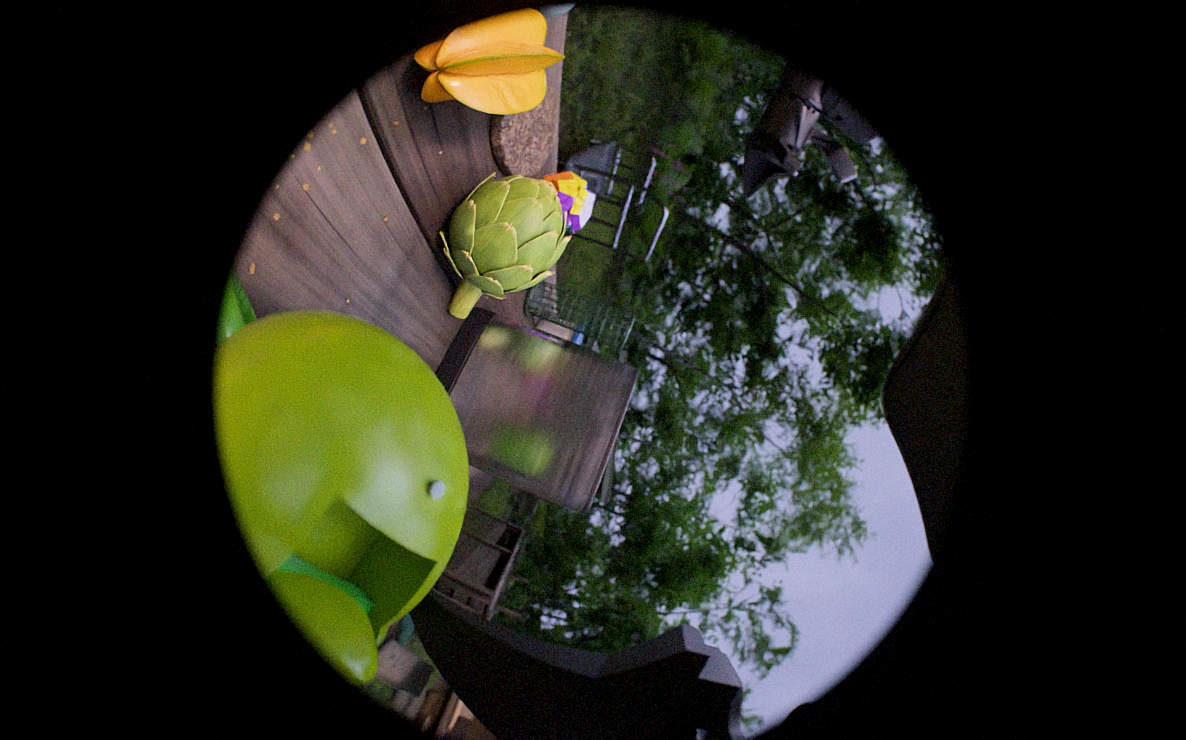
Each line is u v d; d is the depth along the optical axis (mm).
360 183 62
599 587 5440
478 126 106
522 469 213
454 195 136
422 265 146
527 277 162
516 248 136
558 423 228
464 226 124
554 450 221
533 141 160
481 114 99
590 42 543
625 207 1266
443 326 209
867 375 4078
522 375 234
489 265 143
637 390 40667
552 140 183
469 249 133
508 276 152
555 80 123
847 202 3461
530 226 134
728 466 19138
